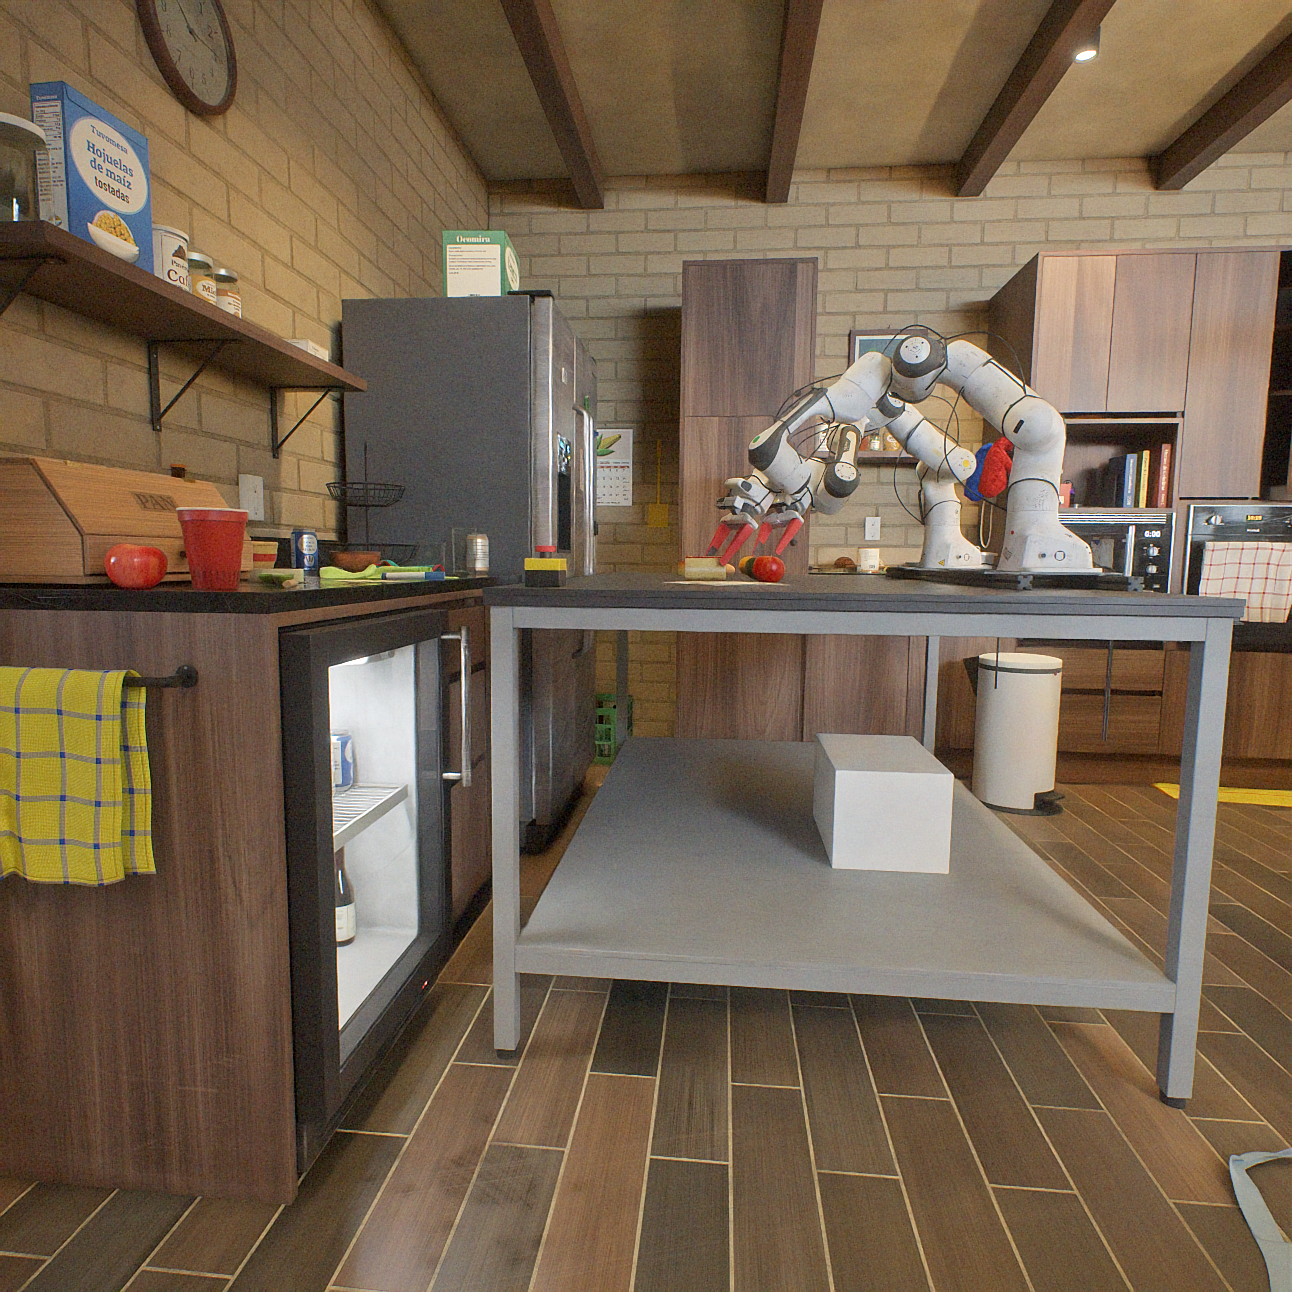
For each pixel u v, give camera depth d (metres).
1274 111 3.198
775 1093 1.498
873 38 3.030
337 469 2.642
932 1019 1.746
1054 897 1.818
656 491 4.279
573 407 2.844
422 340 2.538
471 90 3.396
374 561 2.113
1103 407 3.430
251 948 1.191
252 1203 1.231
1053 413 1.820
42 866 1.120
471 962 1.971
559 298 4.231
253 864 1.177
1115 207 3.919
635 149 3.870
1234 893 2.435
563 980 1.892
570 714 2.941
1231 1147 1.372
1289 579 3.354
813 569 4.239
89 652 1.169
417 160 3.256
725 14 2.906
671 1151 1.349
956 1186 1.280
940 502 2.689
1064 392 3.439
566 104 3.203
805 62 2.916
